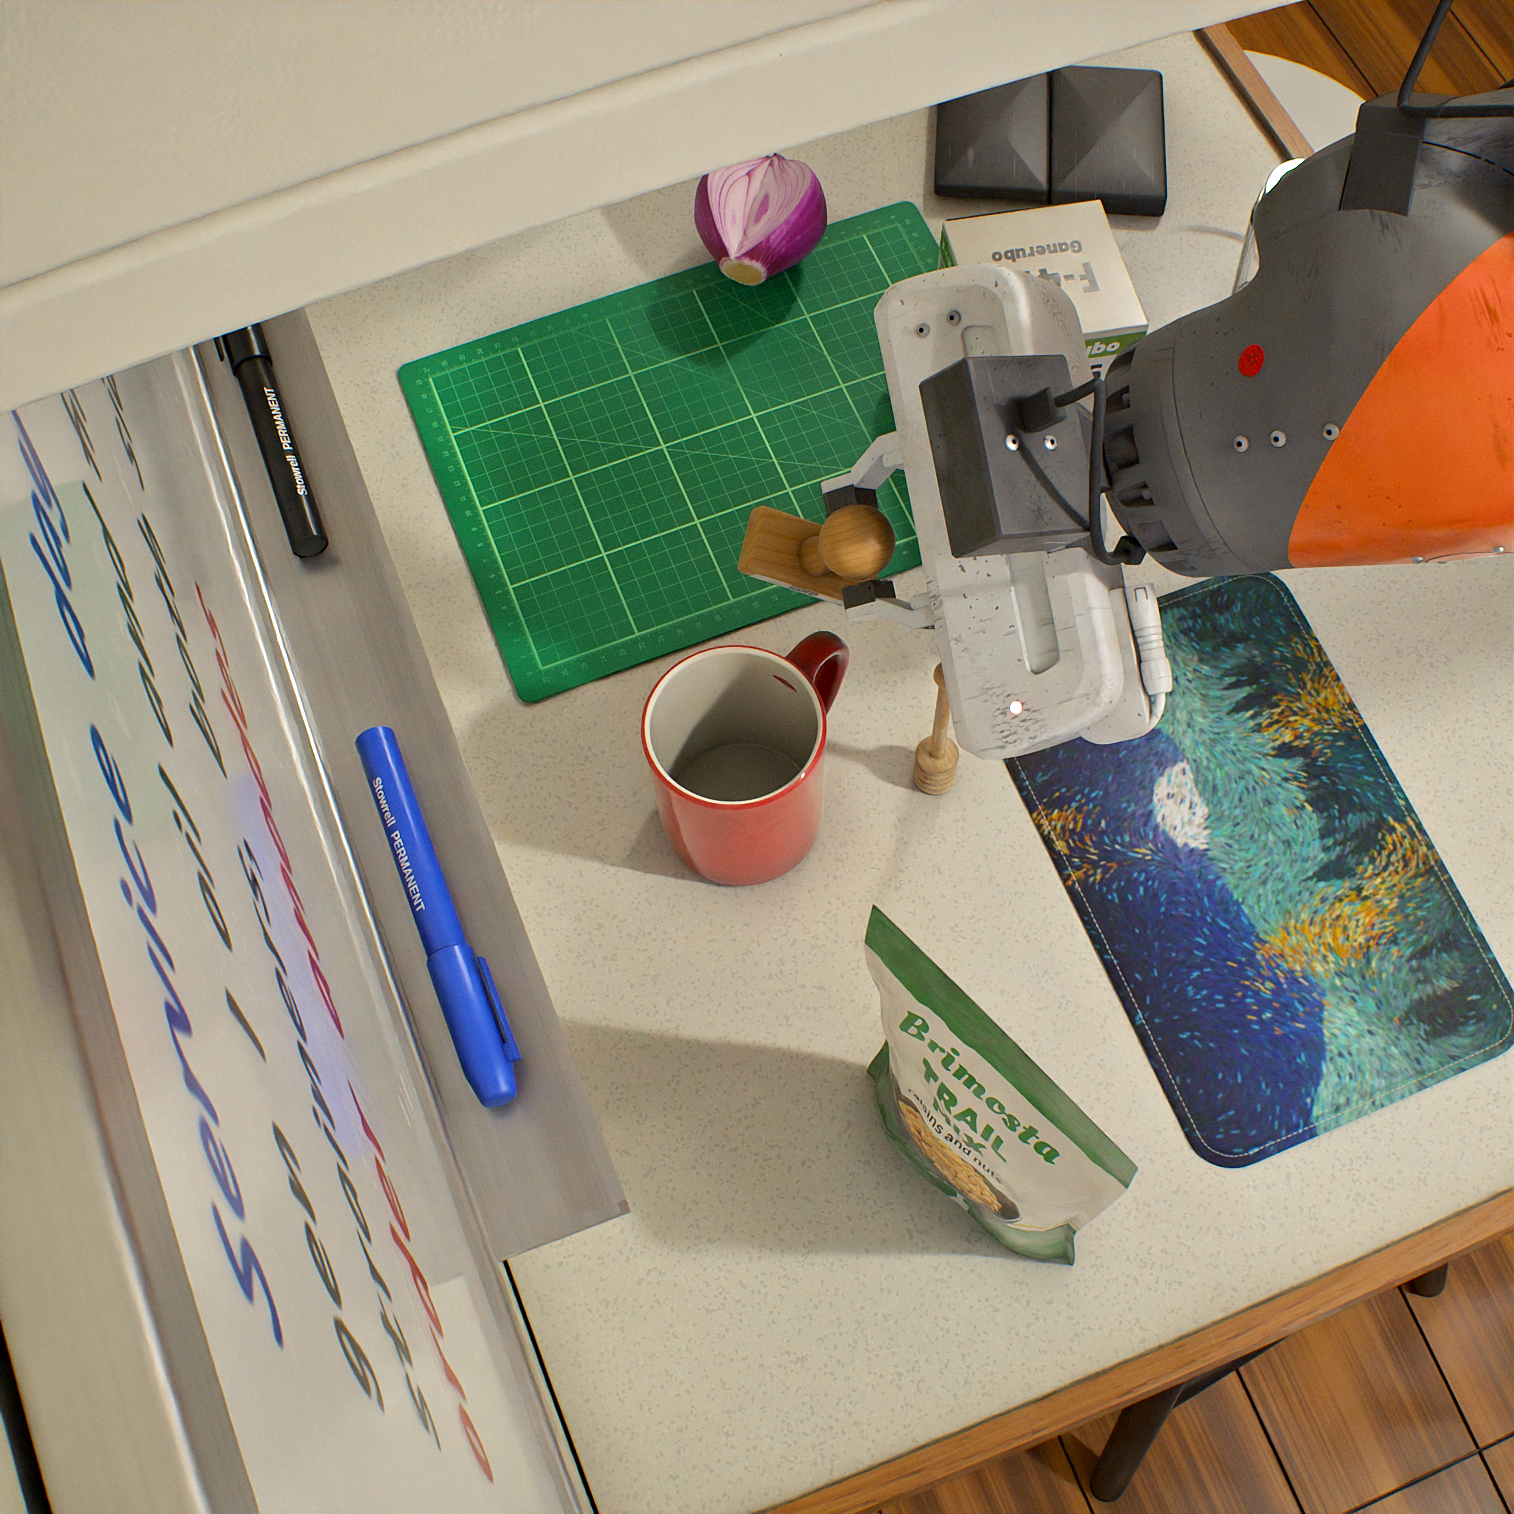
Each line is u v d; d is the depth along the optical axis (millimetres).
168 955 297
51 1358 190
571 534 1045
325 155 152
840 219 1133
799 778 881
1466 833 966
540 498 1055
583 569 1036
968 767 987
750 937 952
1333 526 726
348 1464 286
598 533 1045
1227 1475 1539
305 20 140
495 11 146
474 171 160
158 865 319
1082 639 805
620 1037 933
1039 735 819
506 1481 468
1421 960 938
